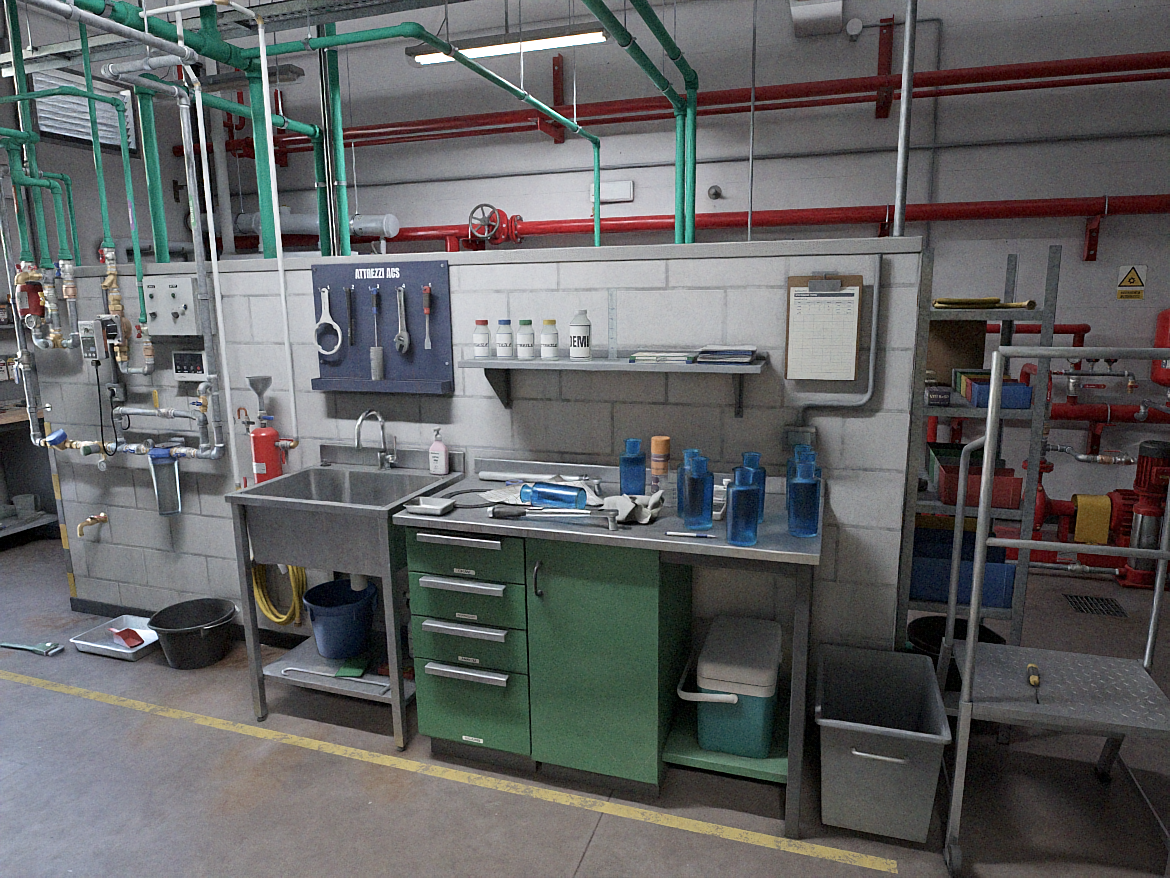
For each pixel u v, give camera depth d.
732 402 2.551
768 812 2.280
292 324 3.066
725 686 2.238
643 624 2.191
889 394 2.386
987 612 2.539
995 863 2.054
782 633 2.646
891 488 2.437
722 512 2.270
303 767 2.529
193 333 3.101
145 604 3.653
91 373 3.481
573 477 2.673
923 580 2.613
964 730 1.976
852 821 2.150
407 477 2.903
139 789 2.417
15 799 2.367
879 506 2.460
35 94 2.866
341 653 2.905
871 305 2.353
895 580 2.487
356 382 2.922
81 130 5.546
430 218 6.078
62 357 3.523
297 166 6.383
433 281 2.812
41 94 2.858
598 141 5.042
